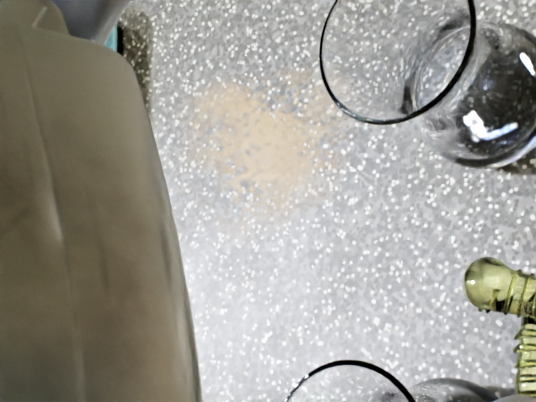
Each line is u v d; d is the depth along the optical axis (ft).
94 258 0.318
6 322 0.290
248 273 1.671
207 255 1.724
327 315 1.577
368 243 1.559
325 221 1.607
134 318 0.317
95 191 0.334
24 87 0.346
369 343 1.529
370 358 1.524
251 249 1.676
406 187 1.539
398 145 1.559
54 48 0.368
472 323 1.447
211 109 1.773
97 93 0.365
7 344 0.287
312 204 1.626
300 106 1.671
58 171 0.330
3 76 0.344
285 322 1.616
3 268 0.297
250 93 1.732
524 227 1.429
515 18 1.490
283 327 1.617
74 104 0.354
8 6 0.387
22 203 0.314
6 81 0.343
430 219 1.509
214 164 1.749
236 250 1.693
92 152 0.344
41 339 0.293
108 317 0.310
